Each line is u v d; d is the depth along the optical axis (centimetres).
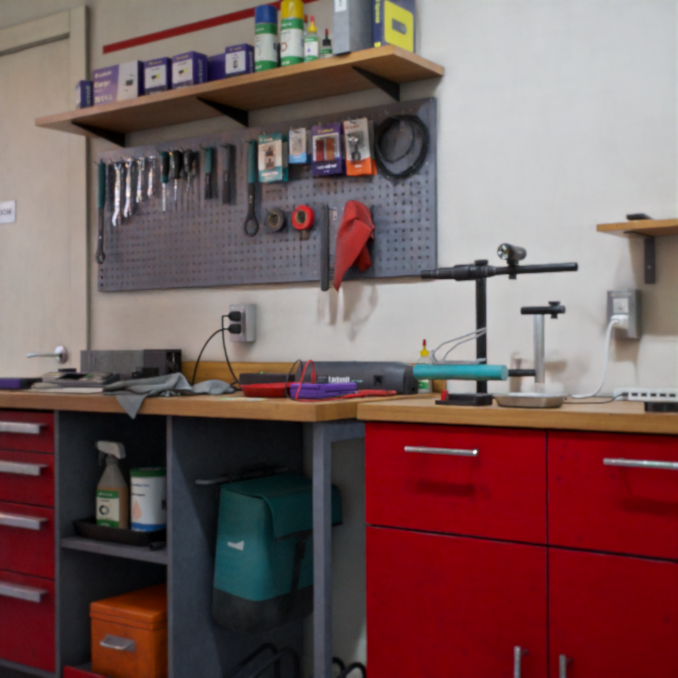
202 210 320.7
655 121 239.5
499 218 262.9
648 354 240.3
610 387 245.7
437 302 273.5
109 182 345.5
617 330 240.2
